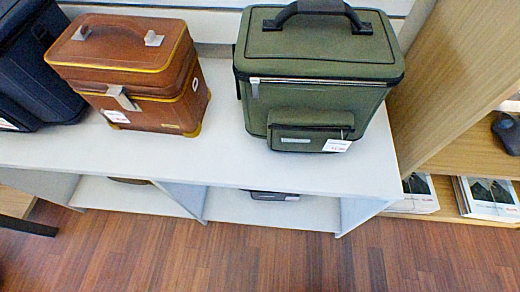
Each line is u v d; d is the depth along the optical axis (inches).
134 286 35.55
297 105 16.89
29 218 40.76
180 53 17.37
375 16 16.54
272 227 39.70
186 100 19.18
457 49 17.49
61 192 36.31
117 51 16.28
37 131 23.06
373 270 36.31
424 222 39.79
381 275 35.96
